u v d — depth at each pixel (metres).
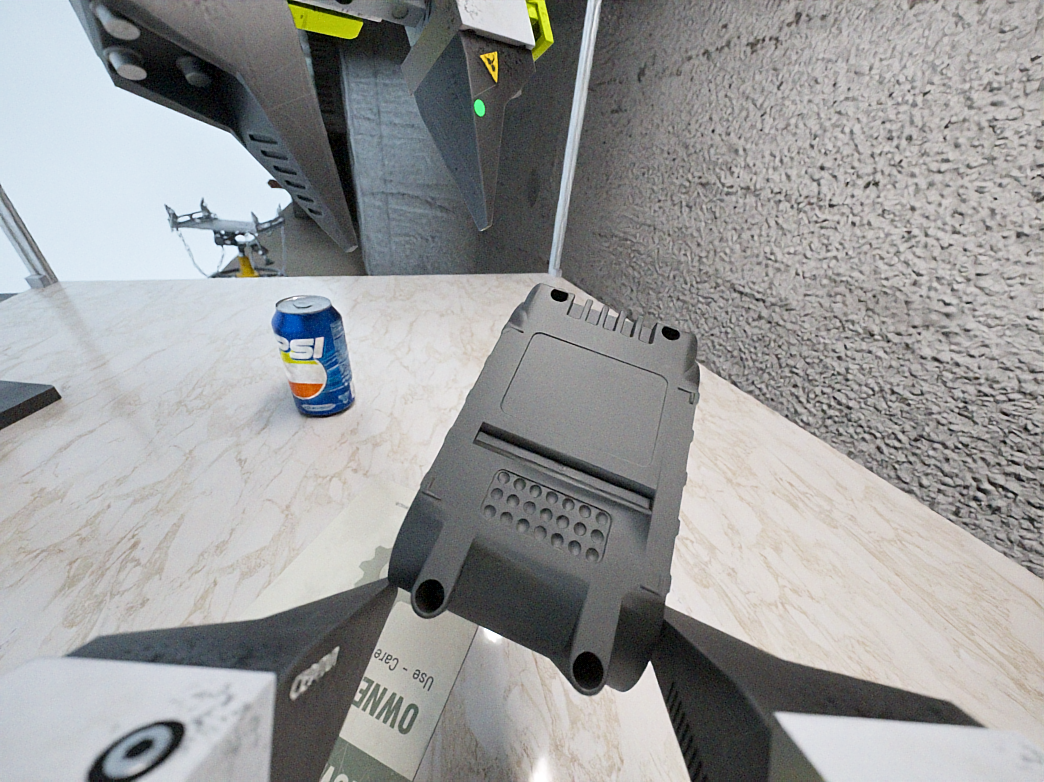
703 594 0.268
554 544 0.100
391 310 0.661
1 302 0.539
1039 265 0.471
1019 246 0.484
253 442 0.351
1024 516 0.506
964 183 0.524
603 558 0.098
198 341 0.501
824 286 0.697
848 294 0.661
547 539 0.100
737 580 0.280
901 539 0.330
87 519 0.269
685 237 0.991
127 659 0.059
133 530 0.266
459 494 0.104
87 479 0.298
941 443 0.575
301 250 4.111
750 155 0.803
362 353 0.518
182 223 1.577
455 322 0.644
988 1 0.484
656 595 0.094
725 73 0.835
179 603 0.229
